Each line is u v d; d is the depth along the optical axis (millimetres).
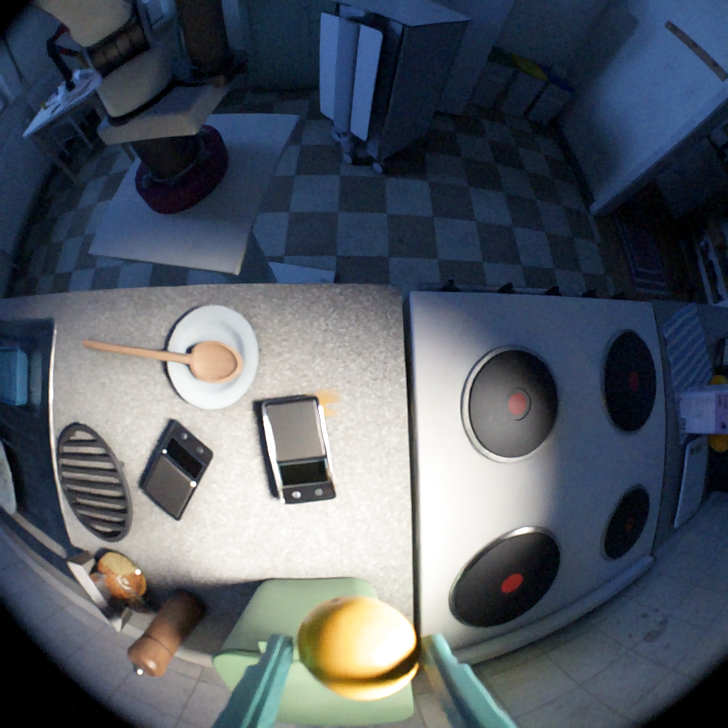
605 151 1498
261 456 298
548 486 335
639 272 1714
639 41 794
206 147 359
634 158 1259
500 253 1502
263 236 1319
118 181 1261
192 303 327
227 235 376
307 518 287
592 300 424
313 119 1565
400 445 326
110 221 348
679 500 348
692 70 543
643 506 337
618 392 382
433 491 315
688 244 1905
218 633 203
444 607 270
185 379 289
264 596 210
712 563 162
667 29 521
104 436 256
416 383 346
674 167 1865
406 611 264
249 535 267
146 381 291
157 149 275
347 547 283
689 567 207
